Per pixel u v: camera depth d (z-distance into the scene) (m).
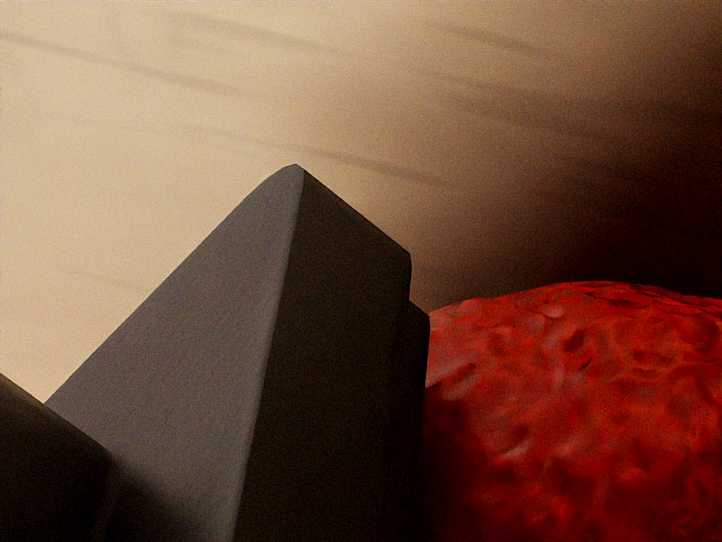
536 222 0.092
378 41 0.089
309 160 0.093
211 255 0.077
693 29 0.086
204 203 0.095
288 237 0.071
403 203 0.093
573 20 0.087
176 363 0.072
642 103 0.088
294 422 0.063
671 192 0.090
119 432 0.073
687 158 0.089
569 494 0.072
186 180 0.095
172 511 0.063
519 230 0.093
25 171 0.096
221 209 0.095
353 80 0.090
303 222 0.072
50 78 0.093
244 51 0.091
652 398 0.073
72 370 0.102
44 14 0.092
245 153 0.093
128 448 0.071
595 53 0.087
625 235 0.092
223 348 0.069
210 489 0.061
